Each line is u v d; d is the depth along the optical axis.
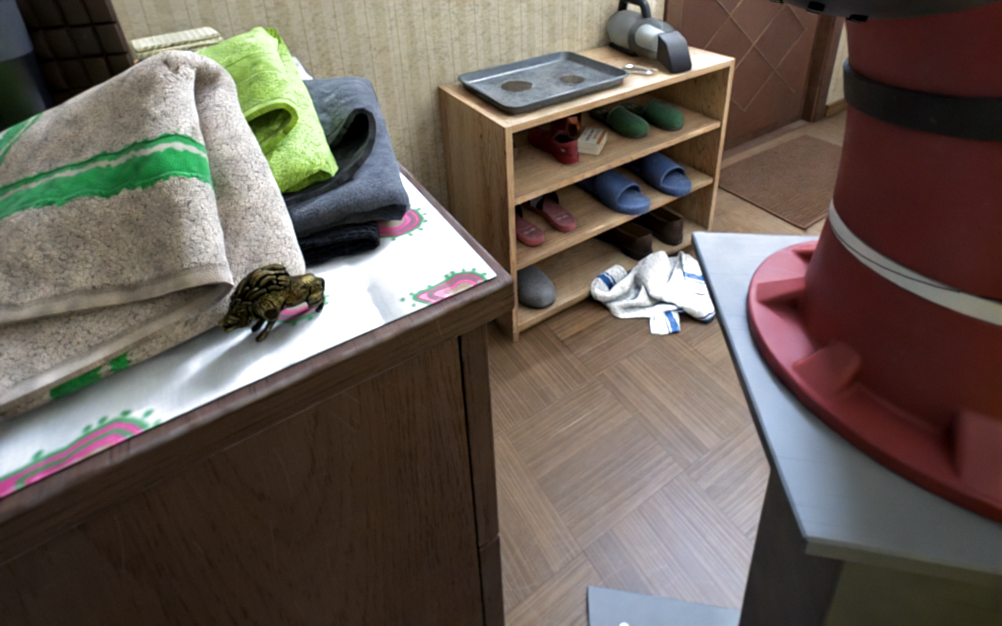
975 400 0.272
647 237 1.421
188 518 0.244
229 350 0.250
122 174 0.265
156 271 0.250
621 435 1.044
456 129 1.254
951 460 0.270
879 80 0.286
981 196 0.248
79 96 0.312
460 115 1.215
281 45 0.429
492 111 1.125
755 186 1.830
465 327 0.279
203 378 0.237
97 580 0.231
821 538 0.252
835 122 2.269
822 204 1.710
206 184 0.267
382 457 0.296
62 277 0.249
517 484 0.970
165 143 0.267
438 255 0.307
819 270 0.340
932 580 0.351
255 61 0.362
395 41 1.197
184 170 0.263
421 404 0.298
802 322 0.353
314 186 0.323
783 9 1.964
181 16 0.970
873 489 0.270
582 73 1.303
